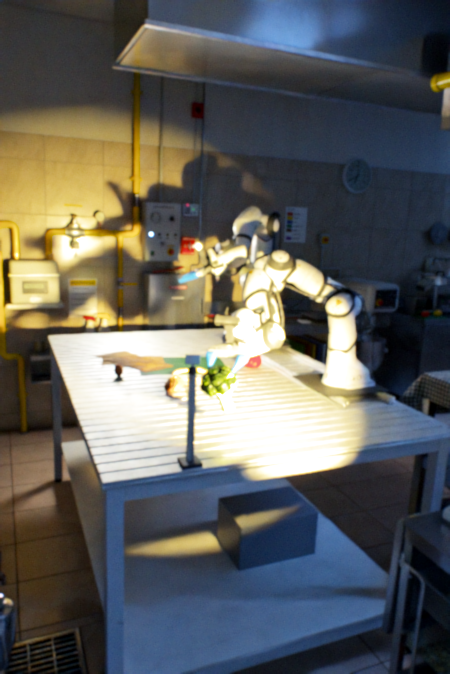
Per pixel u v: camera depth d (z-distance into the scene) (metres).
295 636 1.794
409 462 3.740
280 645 1.764
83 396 2.065
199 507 2.585
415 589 1.441
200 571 2.109
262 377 2.425
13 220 3.710
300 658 1.999
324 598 1.984
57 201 3.795
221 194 4.256
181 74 2.919
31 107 3.613
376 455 1.747
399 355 4.742
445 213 5.177
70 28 3.603
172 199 4.112
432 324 4.491
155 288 3.997
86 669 1.911
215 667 1.679
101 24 3.671
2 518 2.842
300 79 2.922
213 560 2.182
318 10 2.443
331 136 4.534
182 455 1.576
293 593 2.005
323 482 3.393
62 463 3.508
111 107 3.809
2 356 3.788
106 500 1.416
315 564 2.183
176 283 4.052
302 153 4.463
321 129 4.484
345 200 4.711
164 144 4.008
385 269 5.041
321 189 4.595
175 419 1.863
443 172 5.063
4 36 3.466
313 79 2.911
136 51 2.555
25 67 3.549
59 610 2.193
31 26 3.513
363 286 4.367
